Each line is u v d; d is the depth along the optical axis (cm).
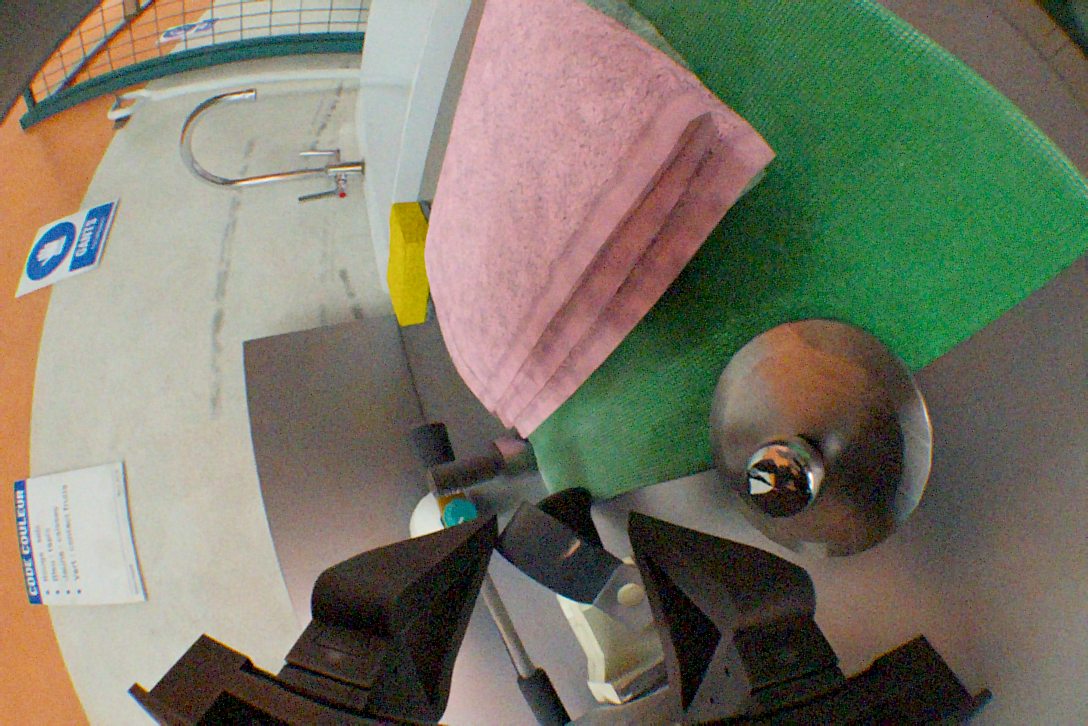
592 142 9.6
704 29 7.9
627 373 14.7
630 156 8.6
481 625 42.7
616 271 11.1
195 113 37.1
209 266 52.1
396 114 67.3
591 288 12.4
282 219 61.5
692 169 7.8
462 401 34.8
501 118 13.6
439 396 42.3
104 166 47.0
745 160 6.9
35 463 24.4
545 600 26.8
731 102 8.2
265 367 46.6
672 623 8.4
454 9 24.2
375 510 44.8
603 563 10.9
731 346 10.3
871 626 6.2
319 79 83.7
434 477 21.2
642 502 15.2
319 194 59.6
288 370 47.8
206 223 54.7
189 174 56.6
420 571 7.4
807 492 6.3
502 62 12.7
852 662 6.4
